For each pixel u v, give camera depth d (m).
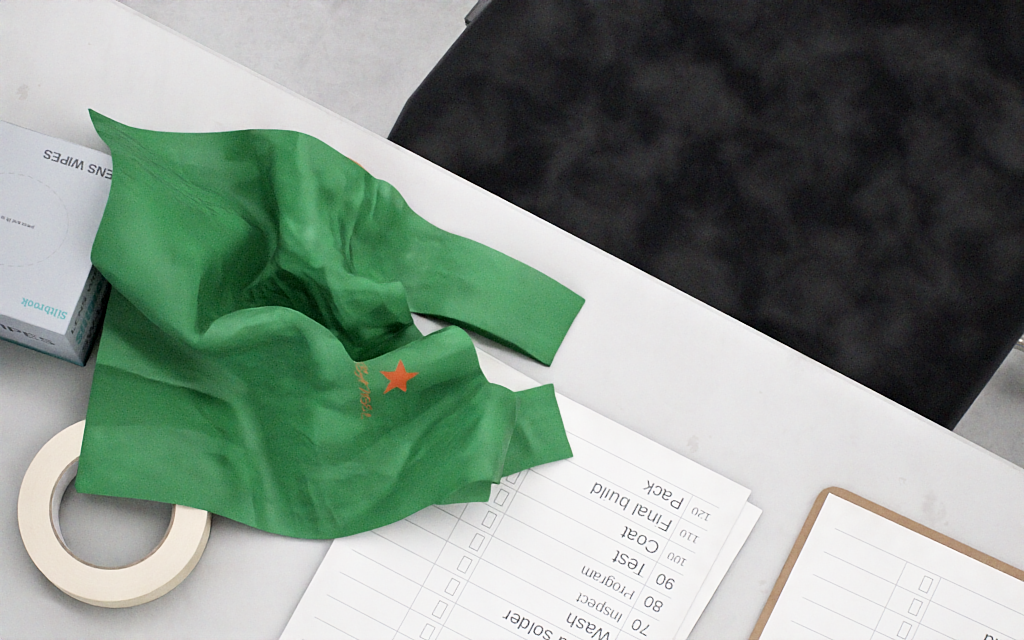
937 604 1.895
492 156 2.284
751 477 1.924
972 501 1.916
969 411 2.710
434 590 1.906
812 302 2.249
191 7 2.836
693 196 2.274
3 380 1.956
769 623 1.895
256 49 2.823
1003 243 2.253
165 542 1.899
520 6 2.316
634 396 1.941
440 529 1.916
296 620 1.903
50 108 2.005
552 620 1.899
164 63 2.011
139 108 2.003
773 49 2.304
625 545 1.910
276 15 2.831
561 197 2.275
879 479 1.922
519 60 2.303
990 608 1.893
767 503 1.920
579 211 2.271
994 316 2.242
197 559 1.914
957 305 2.241
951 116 2.285
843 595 1.899
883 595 1.898
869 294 2.249
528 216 1.976
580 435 1.930
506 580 1.906
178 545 1.898
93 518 1.929
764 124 2.289
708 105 2.294
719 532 1.911
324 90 2.810
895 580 1.900
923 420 1.932
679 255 2.261
